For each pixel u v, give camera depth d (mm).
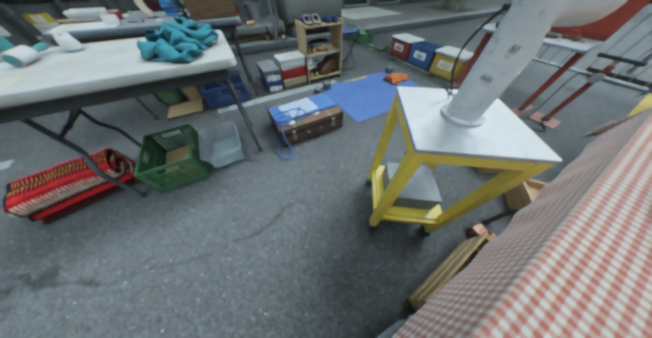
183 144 1337
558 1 272
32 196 874
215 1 1255
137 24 1167
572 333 183
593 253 235
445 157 426
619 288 209
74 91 611
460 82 2169
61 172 954
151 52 705
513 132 456
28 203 866
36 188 898
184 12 1289
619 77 2195
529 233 306
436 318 252
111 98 697
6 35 1743
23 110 607
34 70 659
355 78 2249
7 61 651
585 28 1400
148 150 1145
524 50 331
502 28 339
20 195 869
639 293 206
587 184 334
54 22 1826
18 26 1797
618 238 248
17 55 658
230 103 1785
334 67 2203
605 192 299
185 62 710
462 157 420
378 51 2967
